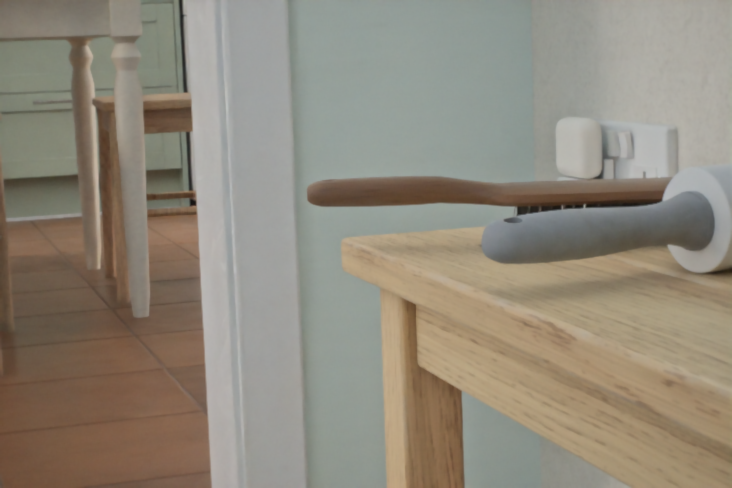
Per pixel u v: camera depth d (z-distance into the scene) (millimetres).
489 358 745
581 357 589
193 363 2659
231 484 1396
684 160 1156
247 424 1352
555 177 1384
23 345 2879
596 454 636
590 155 1233
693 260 719
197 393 2427
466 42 1390
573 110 1337
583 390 644
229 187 1333
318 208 1364
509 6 1399
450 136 1397
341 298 1382
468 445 1442
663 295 661
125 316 3153
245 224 1328
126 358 2723
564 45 1344
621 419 611
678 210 699
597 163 1236
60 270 3852
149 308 3240
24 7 2987
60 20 3013
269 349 1350
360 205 822
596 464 637
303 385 1368
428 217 1399
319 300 1375
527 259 657
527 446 1462
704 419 501
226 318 1359
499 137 1413
